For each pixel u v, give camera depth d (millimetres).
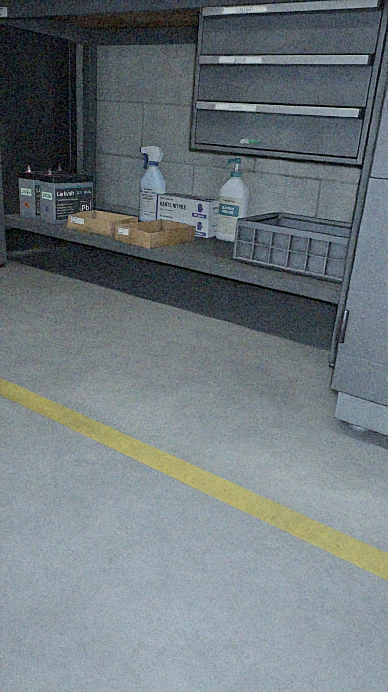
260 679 557
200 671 560
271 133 1263
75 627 598
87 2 1452
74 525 747
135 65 2029
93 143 2191
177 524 764
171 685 544
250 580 679
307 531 770
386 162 838
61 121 2167
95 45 2064
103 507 787
